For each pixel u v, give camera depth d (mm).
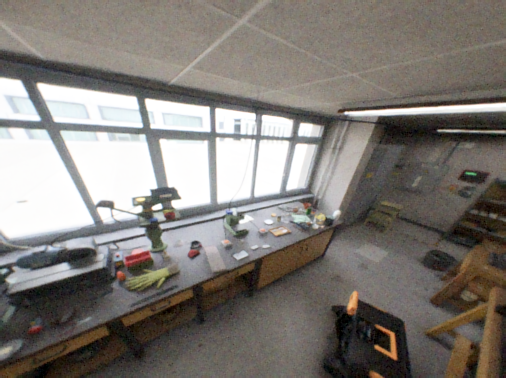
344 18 461
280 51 668
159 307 1103
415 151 3527
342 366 1199
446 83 880
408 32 500
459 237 3104
